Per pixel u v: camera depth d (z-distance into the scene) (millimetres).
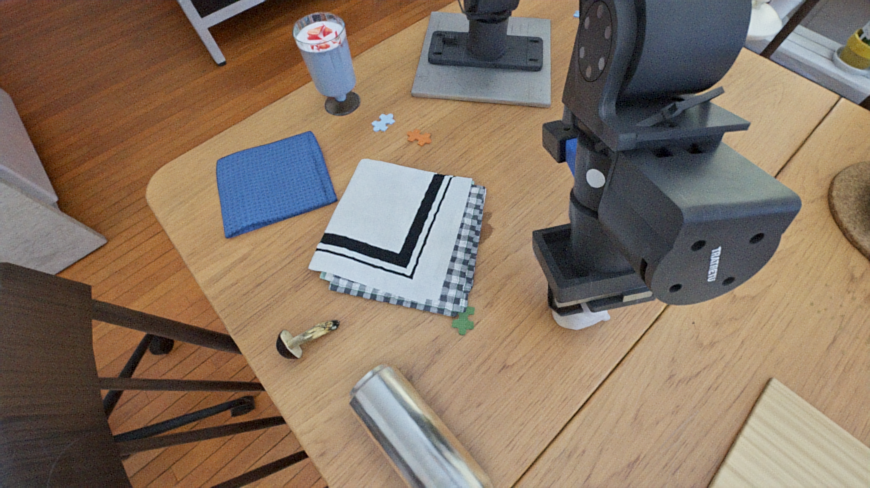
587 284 271
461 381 379
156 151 1521
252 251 452
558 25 644
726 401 364
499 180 493
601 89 182
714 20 158
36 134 1583
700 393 368
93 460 287
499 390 374
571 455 346
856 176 474
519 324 404
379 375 331
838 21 1299
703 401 365
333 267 422
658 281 175
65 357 320
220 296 426
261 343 400
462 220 451
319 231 463
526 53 582
